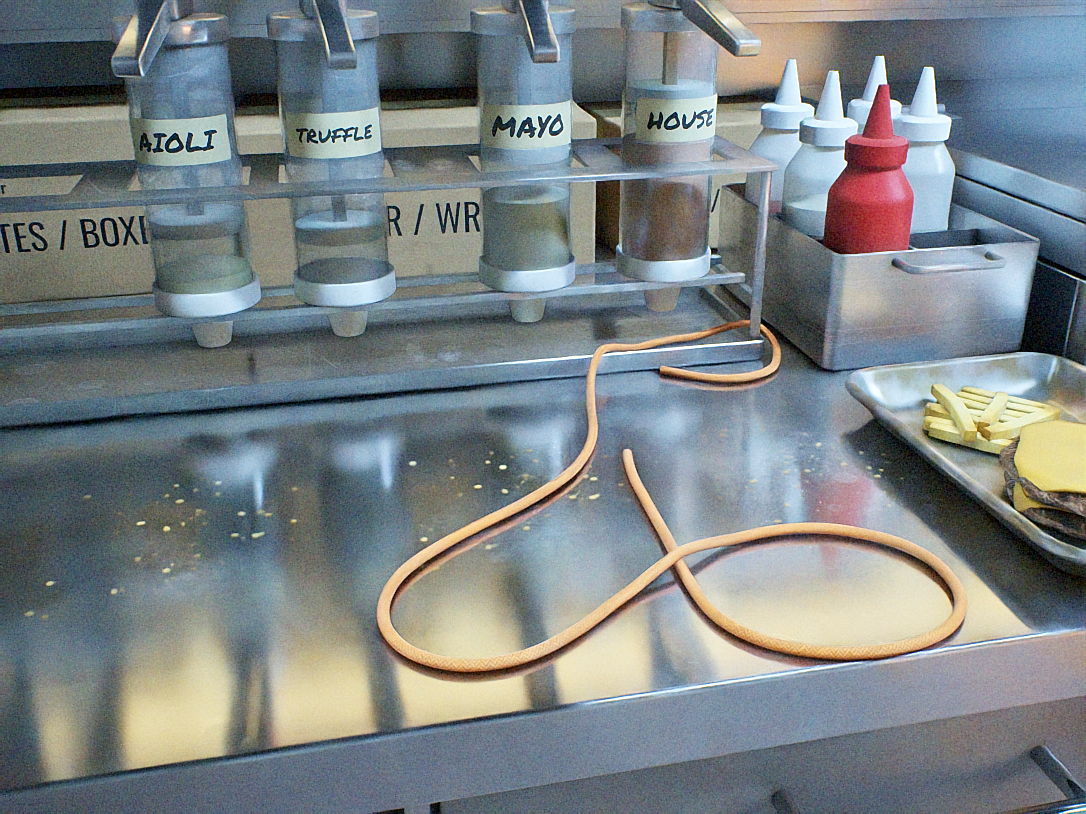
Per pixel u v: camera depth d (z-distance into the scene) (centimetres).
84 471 63.0
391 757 42.9
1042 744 55.0
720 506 58.9
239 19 90.5
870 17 102.1
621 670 46.0
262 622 49.3
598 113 104.5
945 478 61.7
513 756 44.3
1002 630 48.5
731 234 90.6
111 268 91.0
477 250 96.0
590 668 46.2
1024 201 80.8
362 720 43.2
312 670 46.2
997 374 72.0
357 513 58.4
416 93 107.2
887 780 53.6
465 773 44.1
